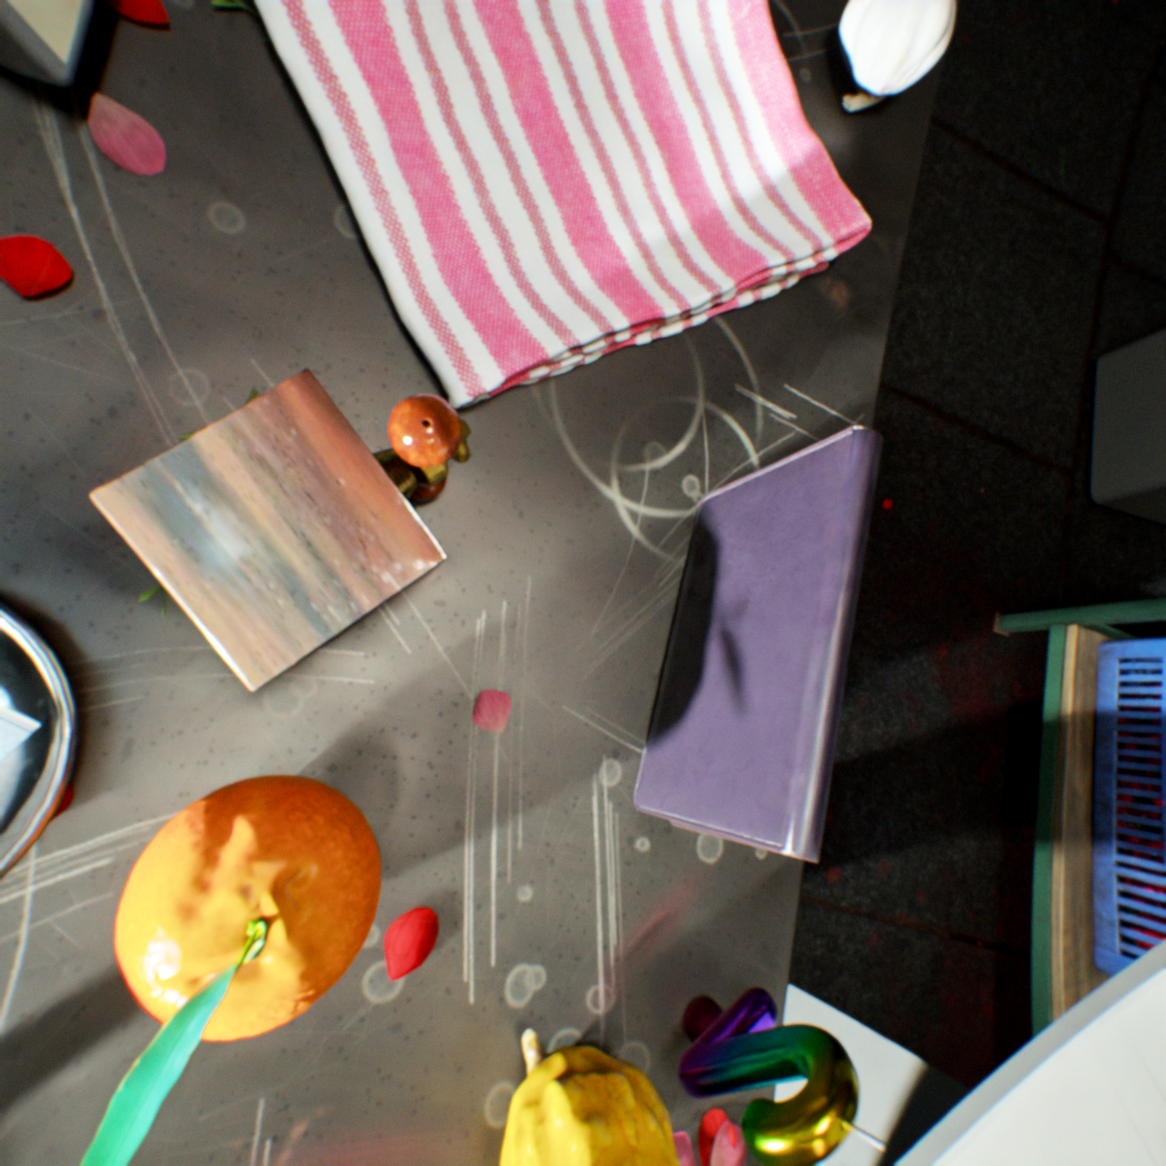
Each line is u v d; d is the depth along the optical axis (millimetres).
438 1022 285
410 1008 282
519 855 304
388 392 310
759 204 379
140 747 261
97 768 256
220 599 216
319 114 299
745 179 381
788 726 247
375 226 302
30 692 241
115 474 270
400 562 228
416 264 306
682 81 374
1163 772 1325
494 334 310
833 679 245
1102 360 1814
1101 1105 349
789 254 364
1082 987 1335
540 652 319
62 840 251
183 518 215
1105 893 1353
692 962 326
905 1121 500
